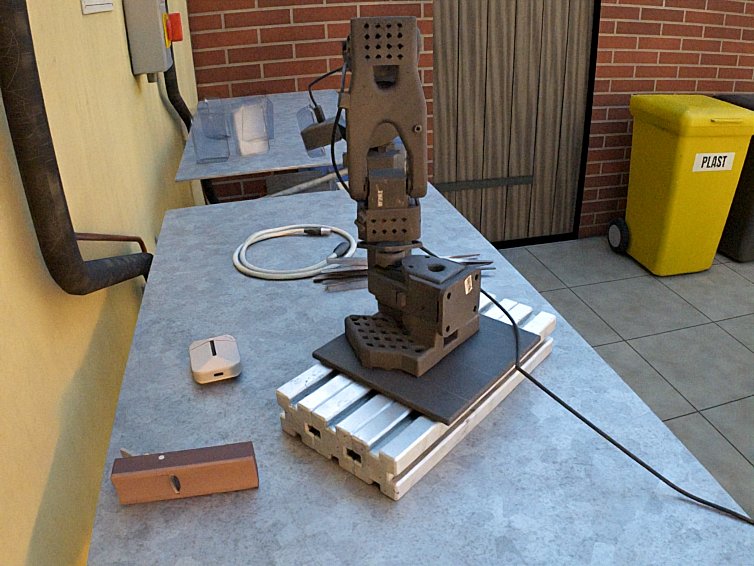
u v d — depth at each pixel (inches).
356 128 17.66
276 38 98.29
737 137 101.36
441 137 116.83
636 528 14.35
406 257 18.25
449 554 13.97
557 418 18.37
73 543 18.42
